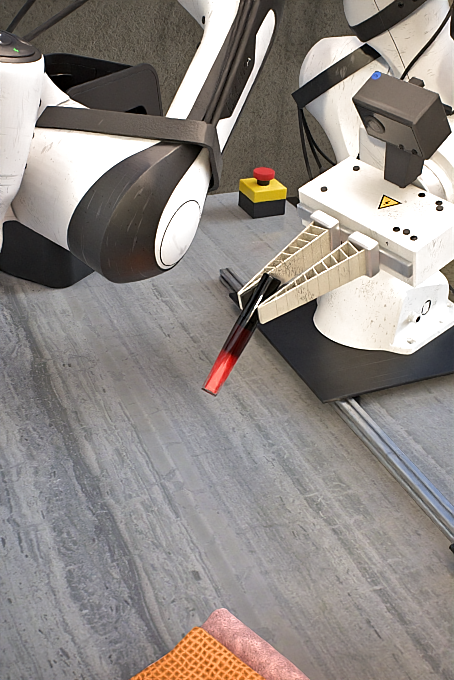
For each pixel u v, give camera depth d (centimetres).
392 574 83.5
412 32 89.6
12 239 129.1
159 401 106.6
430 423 105.2
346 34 265.1
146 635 76.0
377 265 68.3
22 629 75.9
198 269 138.4
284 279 68.9
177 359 115.0
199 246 145.9
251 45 58.6
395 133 66.0
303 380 108.0
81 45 236.9
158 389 108.8
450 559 85.6
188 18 244.1
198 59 57.4
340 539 87.3
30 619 76.9
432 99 62.9
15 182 52.8
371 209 69.4
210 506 90.6
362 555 85.5
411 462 95.3
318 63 102.2
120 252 54.6
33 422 101.7
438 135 65.4
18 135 50.9
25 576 81.2
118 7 235.3
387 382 107.8
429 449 100.7
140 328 121.6
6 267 133.0
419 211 68.2
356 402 105.0
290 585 81.7
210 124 55.3
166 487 92.9
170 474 94.8
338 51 101.1
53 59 135.9
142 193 53.2
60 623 76.7
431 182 70.2
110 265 55.5
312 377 108.0
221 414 104.8
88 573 81.9
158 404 106.0
